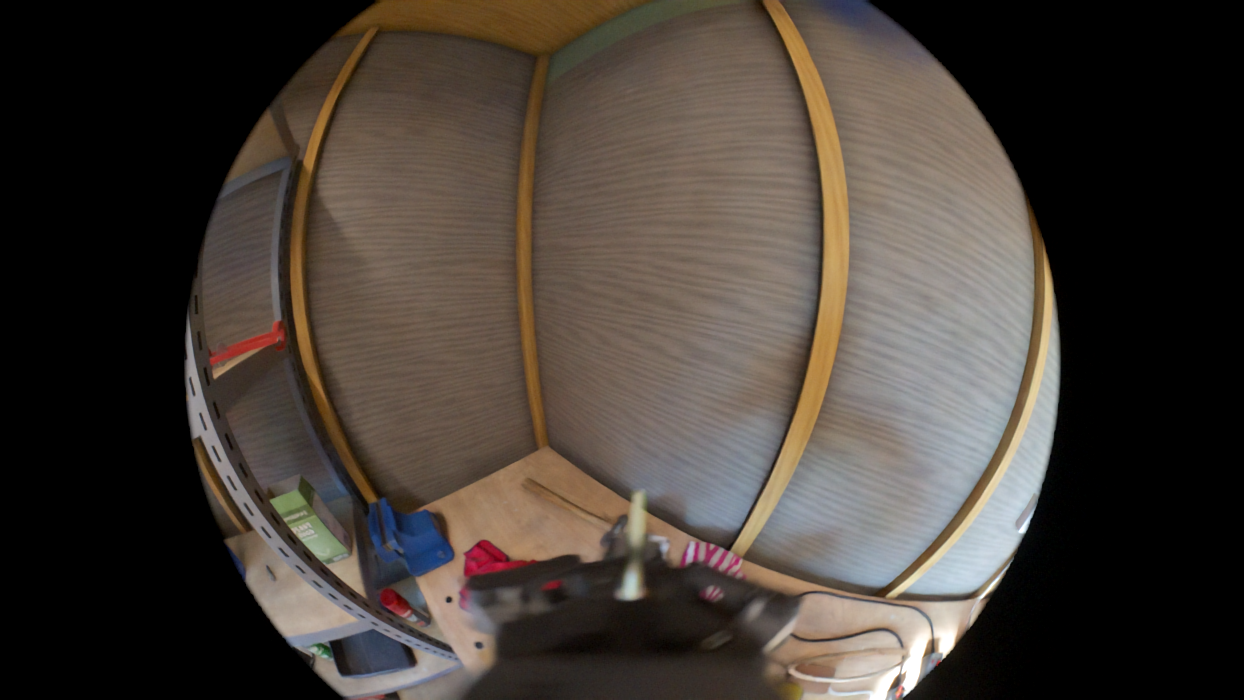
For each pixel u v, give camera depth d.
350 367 0.354
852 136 0.144
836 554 0.283
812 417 0.281
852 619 0.156
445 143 0.369
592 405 0.641
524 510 0.539
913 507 0.174
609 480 0.688
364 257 0.329
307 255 0.200
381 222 0.335
